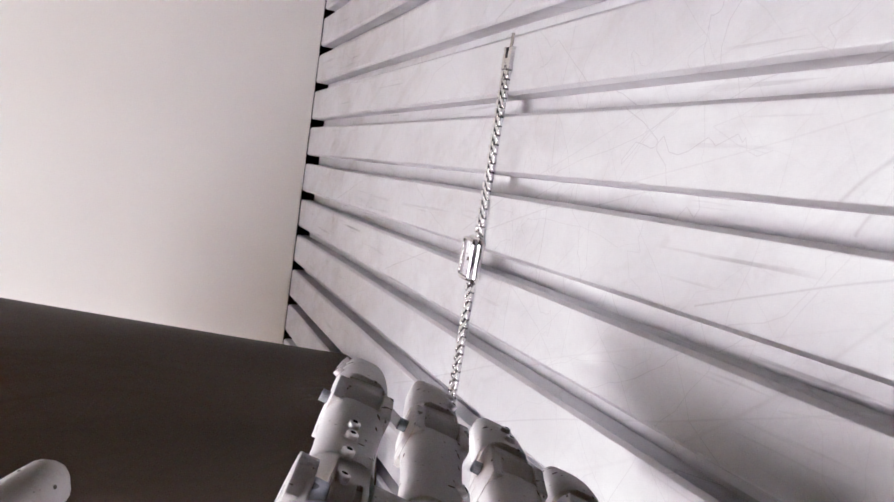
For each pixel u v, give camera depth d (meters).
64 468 0.139
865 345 0.153
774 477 0.170
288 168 0.698
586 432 0.240
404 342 0.405
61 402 0.370
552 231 0.272
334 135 0.606
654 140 0.223
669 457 0.215
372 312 0.464
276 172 0.694
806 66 0.182
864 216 0.169
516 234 0.298
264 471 0.395
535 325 0.277
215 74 0.662
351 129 0.557
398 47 0.469
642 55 0.233
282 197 0.699
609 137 0.245
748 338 0.183
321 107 0.663
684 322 0.220
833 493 0.156
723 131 0.196
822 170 0.167
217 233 0.681
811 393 0.168
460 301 0.342
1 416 0.353
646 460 0.213
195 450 0.384
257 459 0.396
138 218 0.654
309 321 0.650
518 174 0.303
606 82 0.251
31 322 0.409
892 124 0.152
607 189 0.264
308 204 0.673
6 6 0.595
